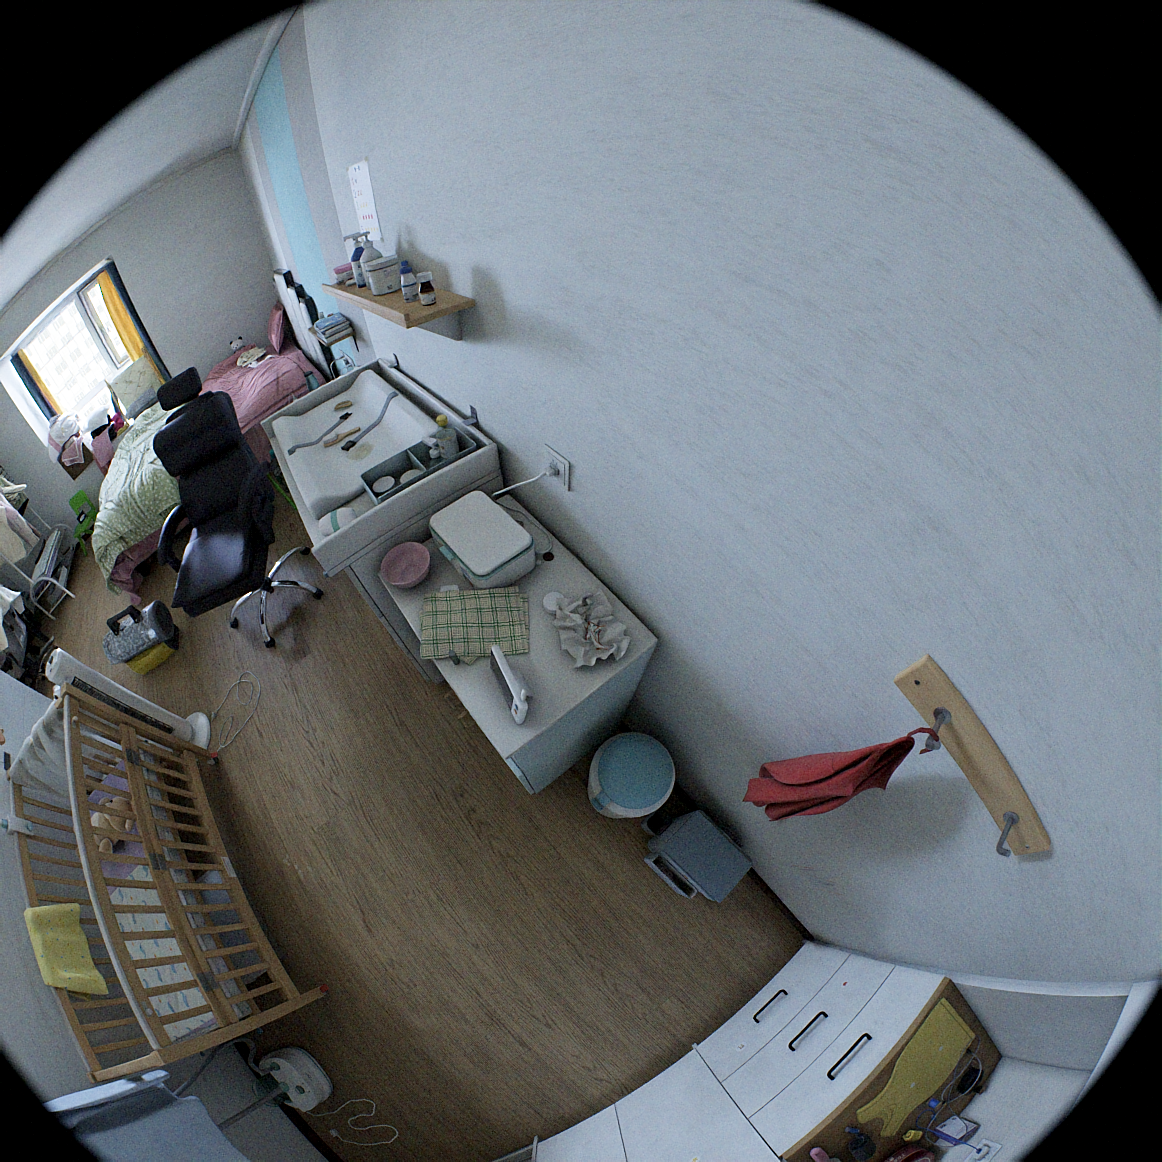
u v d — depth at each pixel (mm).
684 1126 628
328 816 1480
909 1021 476
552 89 200
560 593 990
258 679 1749
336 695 1718
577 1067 1040
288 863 1376
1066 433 128
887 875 641
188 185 898
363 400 1244
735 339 370
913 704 420
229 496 1485
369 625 1874
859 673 507
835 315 259
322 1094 819
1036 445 162
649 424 580
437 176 450
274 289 2310
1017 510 210
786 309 295
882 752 448
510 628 939
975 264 112
